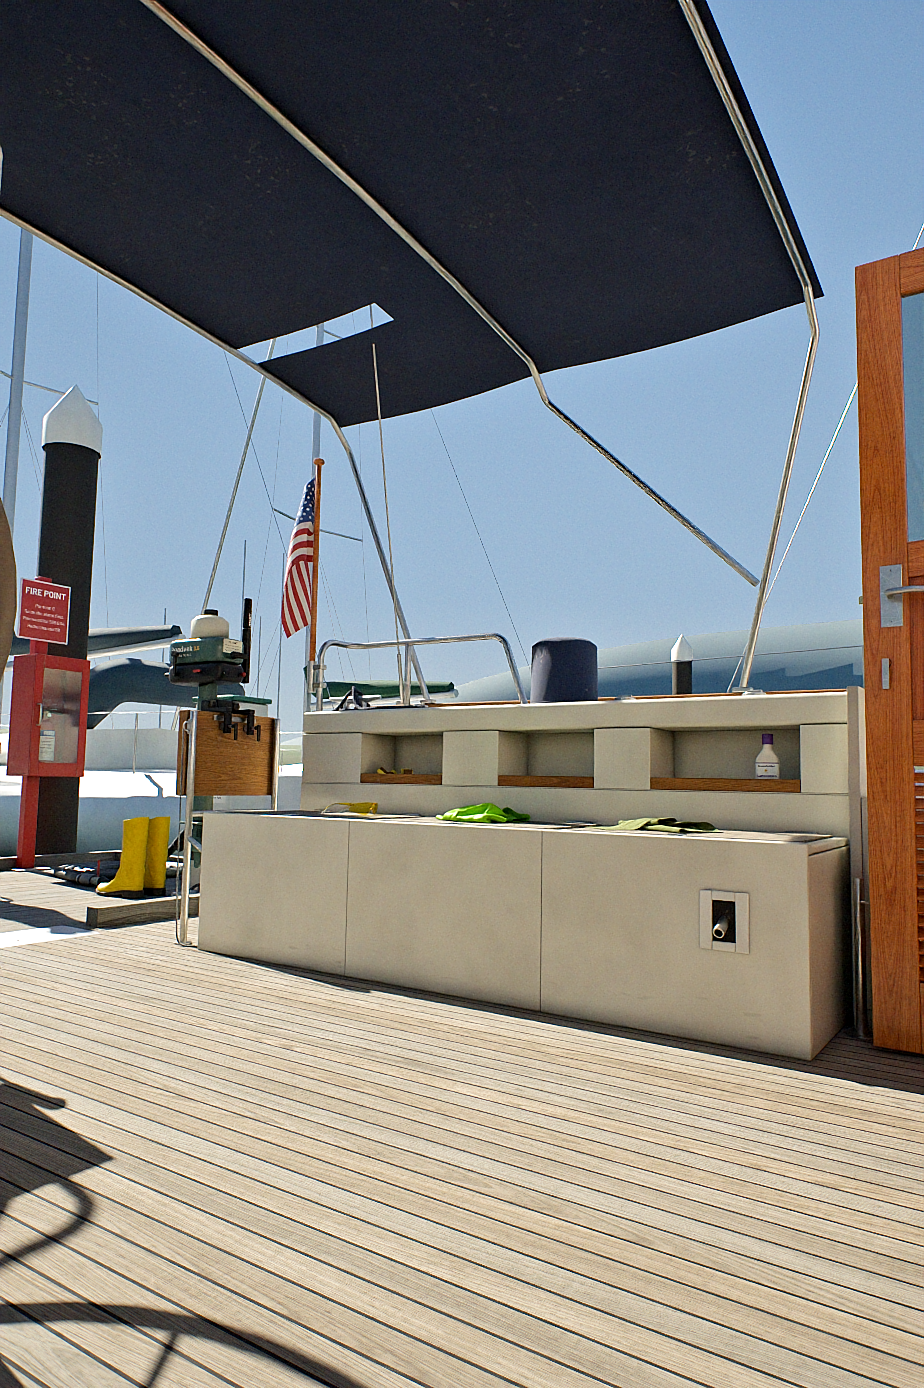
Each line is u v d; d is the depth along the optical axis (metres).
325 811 3.017
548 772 3.008
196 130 2.135
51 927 3.282
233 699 4.812
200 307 2.902
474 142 2.125
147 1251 1.070
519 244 2.483
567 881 2.208
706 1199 1.232
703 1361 0.885
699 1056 1.881
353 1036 1.980
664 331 2.804
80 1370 0.855
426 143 2.141
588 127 2.063
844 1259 1.082
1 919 3.464
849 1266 1.066
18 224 2.492
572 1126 1.485
